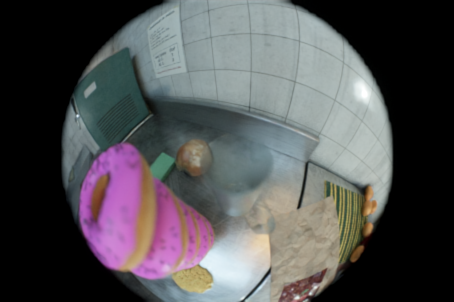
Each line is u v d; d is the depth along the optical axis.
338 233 0.124
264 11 0.054
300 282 0.073
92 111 0.168
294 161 0.285
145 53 0.233
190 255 0.069
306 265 0.105
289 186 0.242
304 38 0.075
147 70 0.318
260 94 0.236
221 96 0.295
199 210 0.223
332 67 0.085
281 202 0.221
